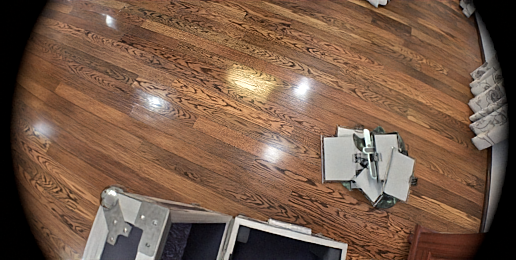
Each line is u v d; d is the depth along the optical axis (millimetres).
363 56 960
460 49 1031
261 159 776
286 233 506
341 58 948
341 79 909
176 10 1006
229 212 710
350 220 717
